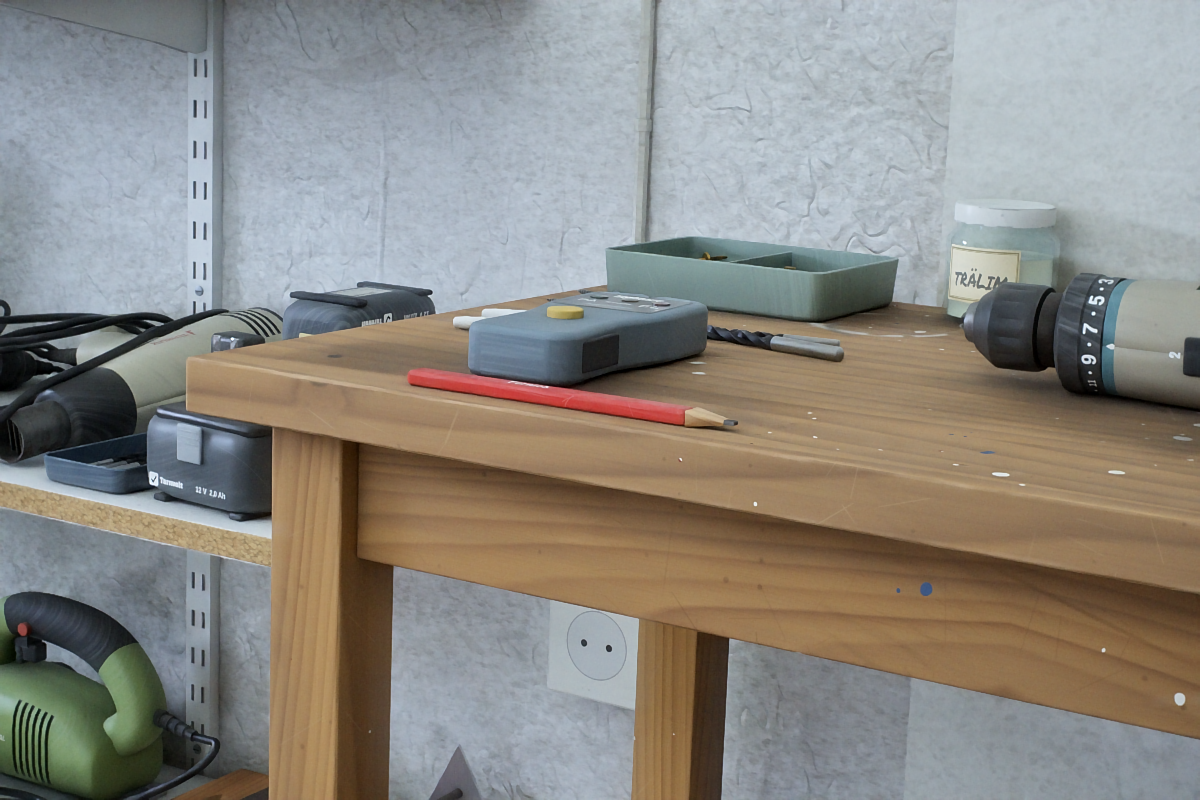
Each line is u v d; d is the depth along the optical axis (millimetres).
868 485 885
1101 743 1340
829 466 893
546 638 1629
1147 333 1023
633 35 1518
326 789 1107
